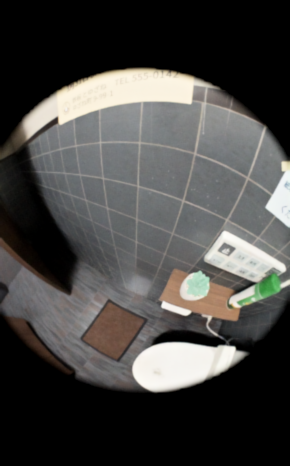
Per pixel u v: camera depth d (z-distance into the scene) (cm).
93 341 62.7
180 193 22.0
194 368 26.0
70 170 31.5
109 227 42.6
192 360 30.2
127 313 86.1
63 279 100.7
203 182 18.1
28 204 86.5
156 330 76.2
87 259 98.6
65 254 120.9
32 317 61.0
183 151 15.9
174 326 78.2
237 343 36.0
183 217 25.4
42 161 35.2
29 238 99.8
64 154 27.3
